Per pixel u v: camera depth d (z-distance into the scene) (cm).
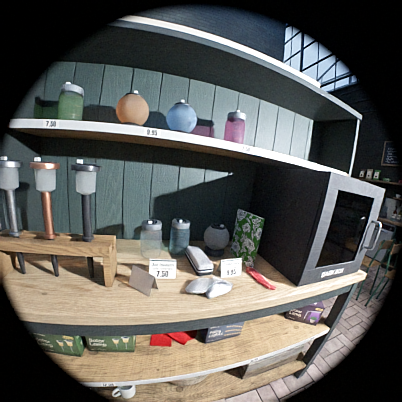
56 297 35.2
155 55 49.5
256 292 49.3
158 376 48.0
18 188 46.4
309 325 74.9
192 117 55.3
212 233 67.2
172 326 42.1
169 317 38.4
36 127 37.6
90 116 58.5
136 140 58.2
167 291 45.8
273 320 78.7
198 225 82.8
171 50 46.6
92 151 62.2
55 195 62.3
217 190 80.6
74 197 64.7
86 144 60.9
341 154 77.1
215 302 43.6
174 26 55.2
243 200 85.7
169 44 43.6
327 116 74.6
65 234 43.6
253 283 53.9
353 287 65.5
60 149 58.5
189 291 45.1
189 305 41.5
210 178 78.1
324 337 73.7
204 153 74.4
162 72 60.7
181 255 67.8
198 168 75.5
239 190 83.6
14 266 40.3
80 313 32.8
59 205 63.7
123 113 48.8
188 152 72.5
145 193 72.3
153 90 62.0
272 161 69.6
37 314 29.5
